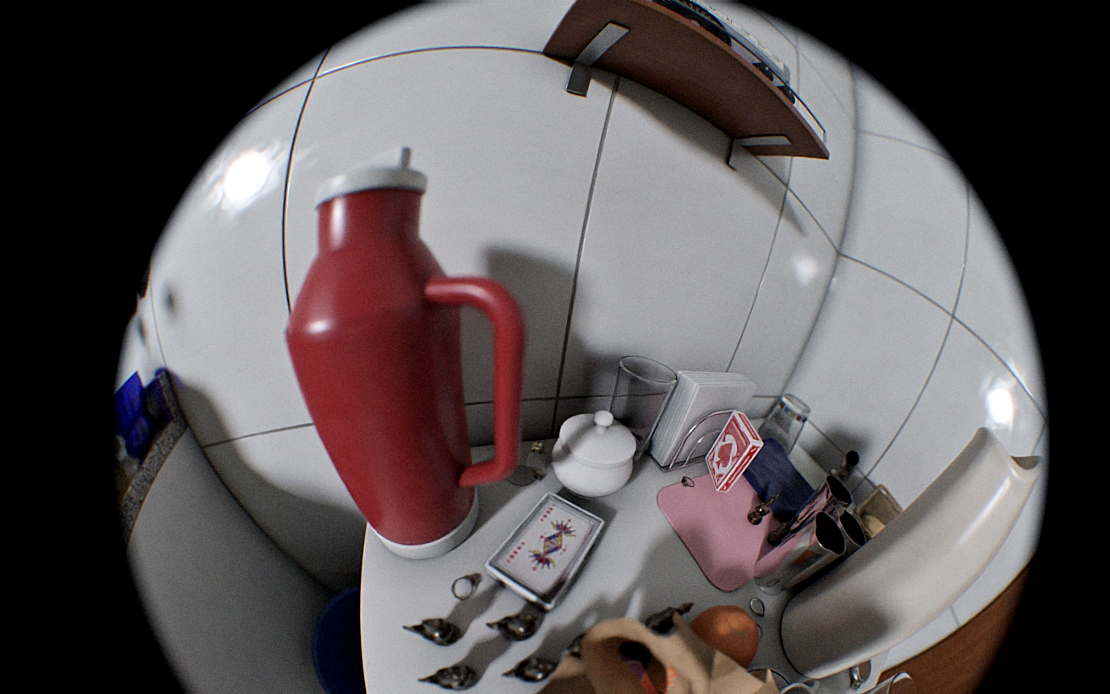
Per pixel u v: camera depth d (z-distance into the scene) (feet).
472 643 0.506
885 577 0.291
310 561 1.118
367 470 0.399
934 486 0.227
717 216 0.725
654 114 0.392
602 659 0.415
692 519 0.935
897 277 0.613
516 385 0.422
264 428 0.571
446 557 0.672
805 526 0.611
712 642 0.462
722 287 0.971
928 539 0.199
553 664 0.399
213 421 0.372
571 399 1.116
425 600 0.557
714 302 1.015
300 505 0.859
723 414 1.082
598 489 0.826
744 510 1.008
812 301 1.202
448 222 0.523
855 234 0.767
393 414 0.370
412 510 0.511
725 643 0.446
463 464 0.614
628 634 0.453
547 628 0.579
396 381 0.346
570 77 0.252
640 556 0.794
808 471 1.365
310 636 0.892
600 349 1.002
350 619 1.249
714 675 0.368
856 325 1.048
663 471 1.119
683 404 0.960
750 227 0.780
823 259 0.979
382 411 0.353
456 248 0.587
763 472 1.204
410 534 0.554
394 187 0.207
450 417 0.500
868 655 0.269
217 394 0.349
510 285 0.727
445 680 0.328
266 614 0.570
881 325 0.862
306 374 0.259
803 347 1.489
